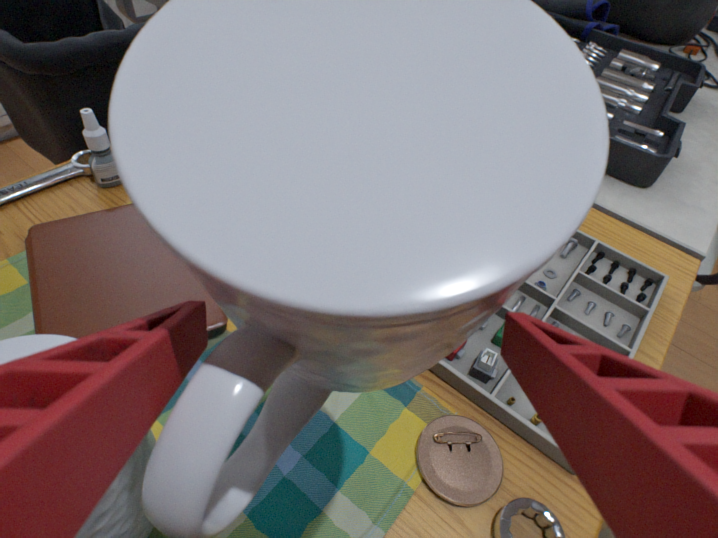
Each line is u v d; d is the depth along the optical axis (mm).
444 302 61
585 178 71
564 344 83
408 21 85
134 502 194
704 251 462
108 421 58
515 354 91
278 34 82
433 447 289
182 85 75
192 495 70
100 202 419
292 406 136
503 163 71
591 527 273
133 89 74
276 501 262
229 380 73
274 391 139
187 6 84
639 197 518
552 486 287
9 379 60
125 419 63
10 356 185
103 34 572
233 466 114
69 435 50
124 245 365
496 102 77
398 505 268
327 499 266
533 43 84
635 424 53
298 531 253
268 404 135
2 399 59
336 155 70
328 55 80
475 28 85
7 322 322
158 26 81
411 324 68
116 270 347
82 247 359
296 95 75
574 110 77
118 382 60
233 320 94
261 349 79
